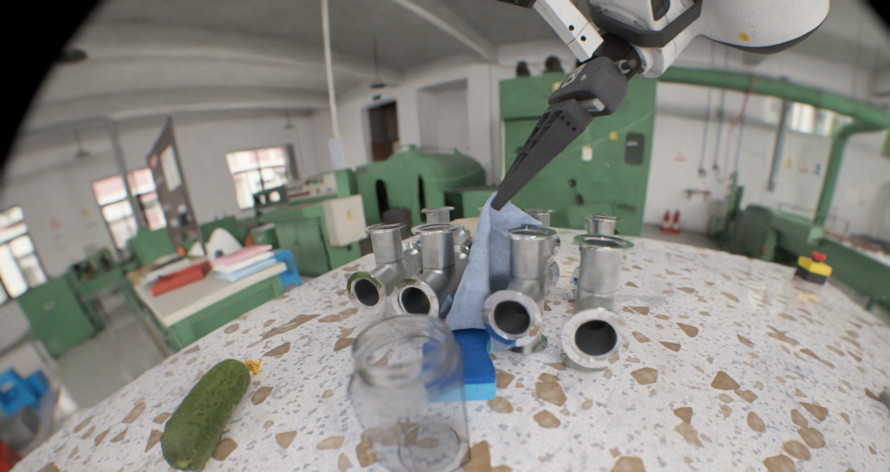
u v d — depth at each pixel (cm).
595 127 300.1
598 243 25.7
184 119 453.3
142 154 395.9
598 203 335.1
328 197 298.7
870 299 120.9
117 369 168.7
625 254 66.0
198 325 79.7
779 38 10.6
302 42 354.3
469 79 538.9
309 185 301.9
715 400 23.7
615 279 24.0
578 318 21.6
